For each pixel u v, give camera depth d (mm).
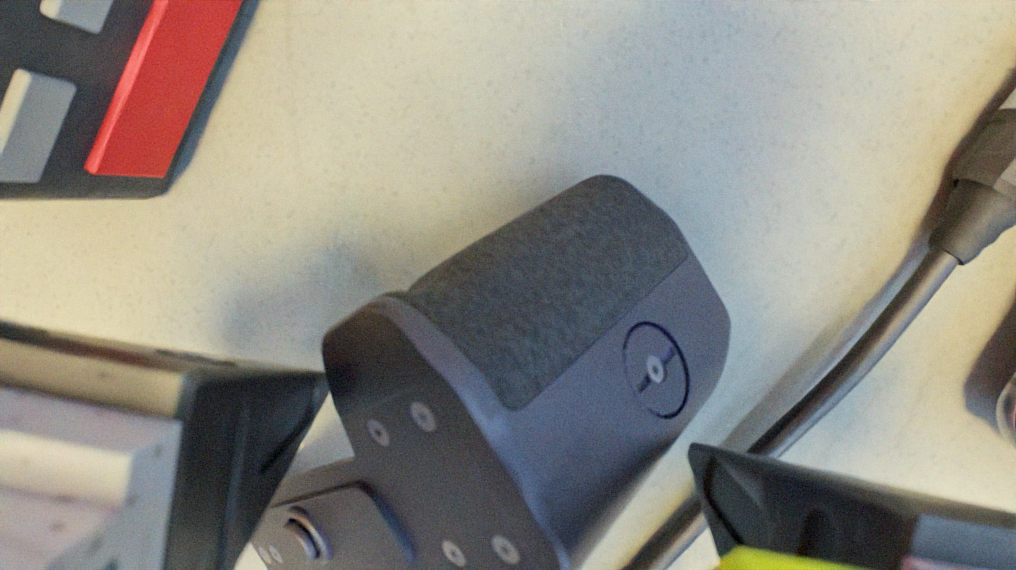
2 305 166
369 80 153
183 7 125
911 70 145
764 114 148
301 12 152
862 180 148
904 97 145
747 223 151
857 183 148
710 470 108
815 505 73
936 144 146
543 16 149
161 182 152
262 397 77
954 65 144
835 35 145
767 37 146
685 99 149
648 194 152
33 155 108
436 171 154
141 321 164
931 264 140
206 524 67
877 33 144
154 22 121
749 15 146
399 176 155
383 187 156
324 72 153
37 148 108
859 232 150
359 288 159
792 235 151
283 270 160
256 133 156
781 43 146
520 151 153
